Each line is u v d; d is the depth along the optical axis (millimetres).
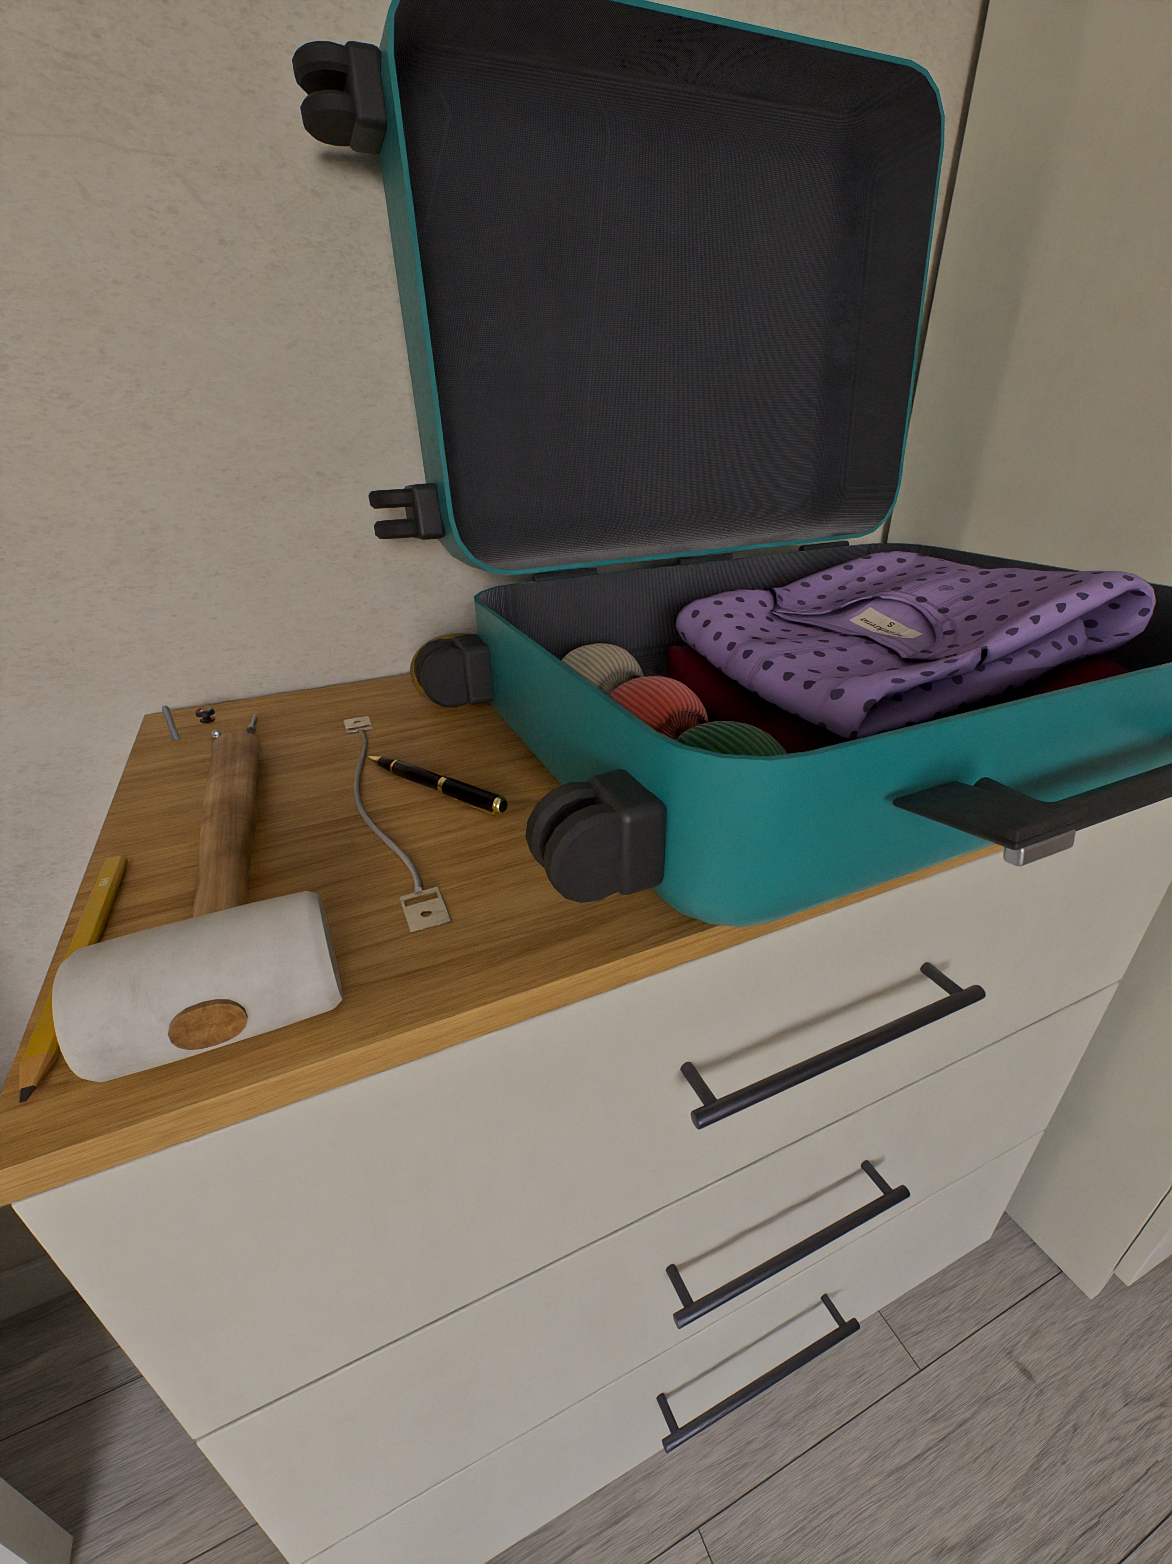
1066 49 598
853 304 708
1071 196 618
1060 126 615
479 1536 581
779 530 770
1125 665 550
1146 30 547
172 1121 257
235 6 463
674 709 426
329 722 592
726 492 744
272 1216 305
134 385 528
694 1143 434
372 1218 335
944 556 678
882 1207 531
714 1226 501
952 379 759
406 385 603
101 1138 247
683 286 647
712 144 612
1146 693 355
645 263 626
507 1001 302
